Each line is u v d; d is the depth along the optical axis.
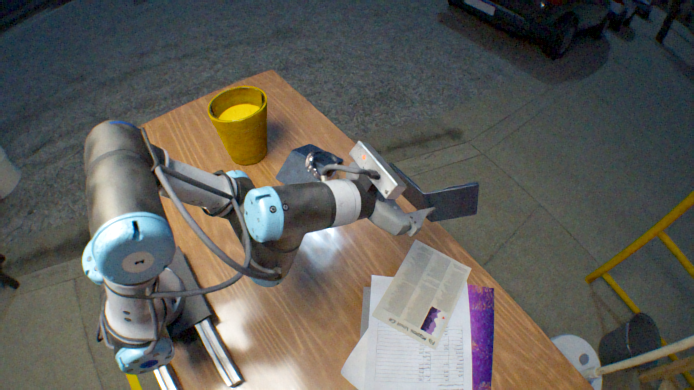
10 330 0.963
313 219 0.358
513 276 1.380
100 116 2.026
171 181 0.328
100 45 2.937
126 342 0.296
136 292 0.261
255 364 0.515
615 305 1.248
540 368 0.507
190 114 0.942
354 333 0.564
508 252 1.464
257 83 1.054
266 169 0.806
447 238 0.702
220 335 0.543
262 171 0.802
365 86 2.279
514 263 1.425
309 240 0.686
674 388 0.735
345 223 0.405
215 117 0.669
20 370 0.857
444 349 0.543
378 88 2.272
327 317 0.582
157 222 0.220
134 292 0.259
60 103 2.177
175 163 0.338
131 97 2.173
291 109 0.964
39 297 1.117
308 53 2.578
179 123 0.914
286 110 0.960
